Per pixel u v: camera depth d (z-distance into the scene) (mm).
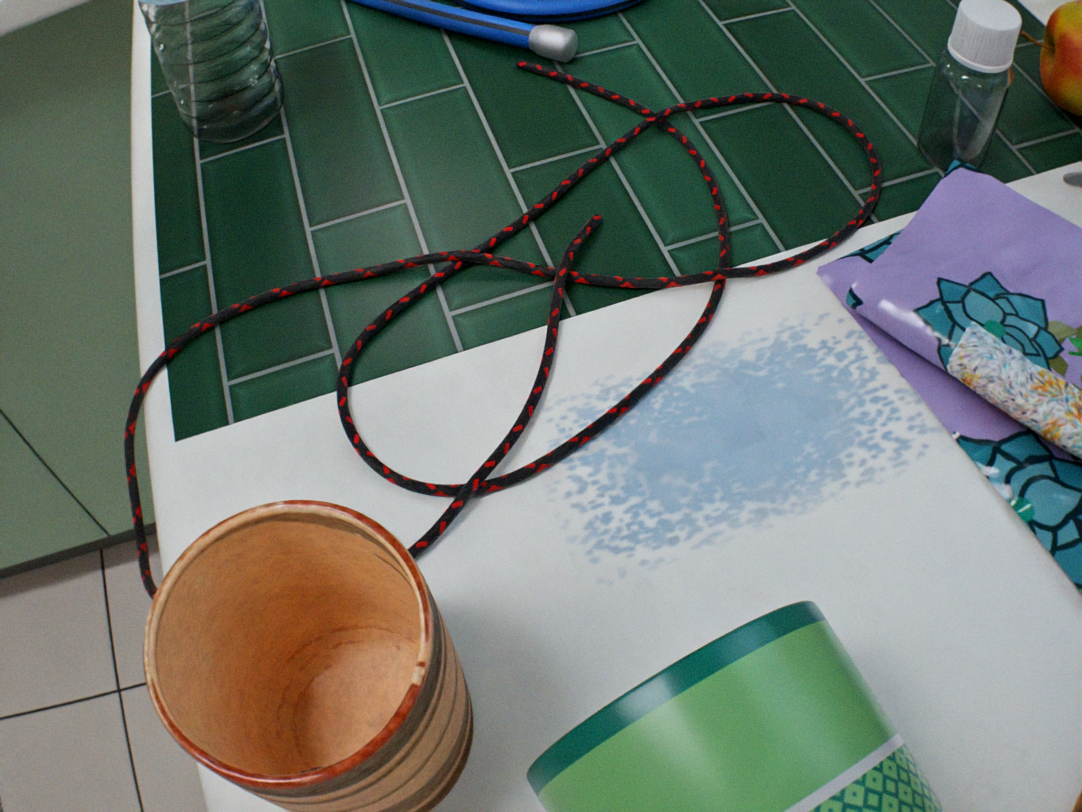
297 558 254
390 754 204
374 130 456
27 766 1070
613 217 416
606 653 300
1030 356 339
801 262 396
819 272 391
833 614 305
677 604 310
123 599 1238
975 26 372
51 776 1066
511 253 404
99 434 1019
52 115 711
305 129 459
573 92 469
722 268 391
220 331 382
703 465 341
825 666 216
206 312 389
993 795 264
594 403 359
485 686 293
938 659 294
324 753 272
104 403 986
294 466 344
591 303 387
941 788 267
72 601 1232
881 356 368
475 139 450
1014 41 376
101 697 1146
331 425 354
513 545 324
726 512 329
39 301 846
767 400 357
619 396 360
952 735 278
